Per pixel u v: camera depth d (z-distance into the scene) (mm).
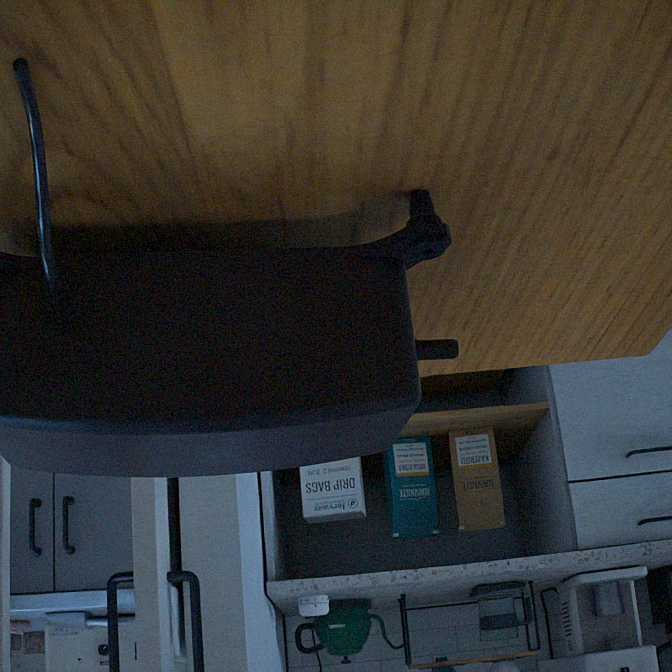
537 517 2486
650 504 2148
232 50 166
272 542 2155
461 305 288
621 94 188
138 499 1490
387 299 217
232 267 216
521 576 2203
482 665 2581
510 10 162
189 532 1637
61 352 204
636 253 263
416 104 187
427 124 194
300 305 214
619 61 177
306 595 2148
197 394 204
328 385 208
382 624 2325
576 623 2324
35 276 210
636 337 330
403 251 219
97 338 206
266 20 159
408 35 166
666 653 2576
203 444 211
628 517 2138
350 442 230
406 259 224
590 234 249
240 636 1570
